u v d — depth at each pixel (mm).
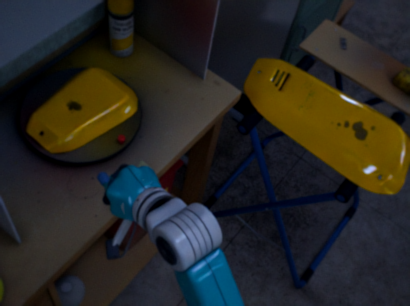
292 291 2046
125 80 1366
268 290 2035
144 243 1853
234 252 2105
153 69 1400
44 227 1108
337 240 2200
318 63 2780
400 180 1438
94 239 1132
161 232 620
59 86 1285
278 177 2337
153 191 684
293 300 2026
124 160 1228
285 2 1891
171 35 1362
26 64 1279
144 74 1386
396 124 1525
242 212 1845
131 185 689
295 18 1913
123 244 1761
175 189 2014
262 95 1518
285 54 2063
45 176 1176
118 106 1240
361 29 2983
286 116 1493
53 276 1061
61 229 1111
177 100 1352
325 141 1458
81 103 1223
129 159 1232
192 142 1302
